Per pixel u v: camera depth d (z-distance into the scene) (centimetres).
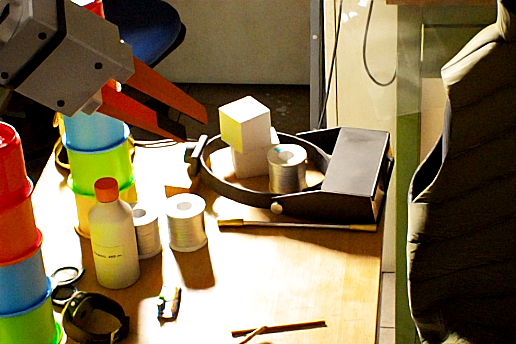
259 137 184.1
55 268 171.6
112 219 161.4
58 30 96.4
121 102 106.1
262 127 183.7
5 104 341.1
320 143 190.4
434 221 193.5
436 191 191.1
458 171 188.3
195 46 360.4
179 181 183.9
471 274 198.4
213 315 161.4
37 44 97.1
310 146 188.8
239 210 180.7
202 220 172.3
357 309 160.8
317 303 162.2
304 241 173.6
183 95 107.4
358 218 175.1
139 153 195.1
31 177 332.3
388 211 280.8
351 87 265.0
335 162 180.0
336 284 165.3
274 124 348.4
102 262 164.7
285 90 364.0
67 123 168.9
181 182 183.6
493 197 189.9
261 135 184.2
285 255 171.2
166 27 300.2
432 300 202.8
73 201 185.0
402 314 240.4
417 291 201.4
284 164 179.9
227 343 156.7
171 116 355.0
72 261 172.7
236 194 178.7
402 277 235.6
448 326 200.2
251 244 173.7
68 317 156.7
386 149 183.6
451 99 184.0
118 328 156.4
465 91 183.1
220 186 179.8
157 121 108.2
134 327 160.3
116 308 160.2
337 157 181.0
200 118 107.7
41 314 143.9
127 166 173.7
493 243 193.3
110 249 163.2
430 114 266.1
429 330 207.3
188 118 353.6
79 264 172.0
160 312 161.9
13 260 138.1
